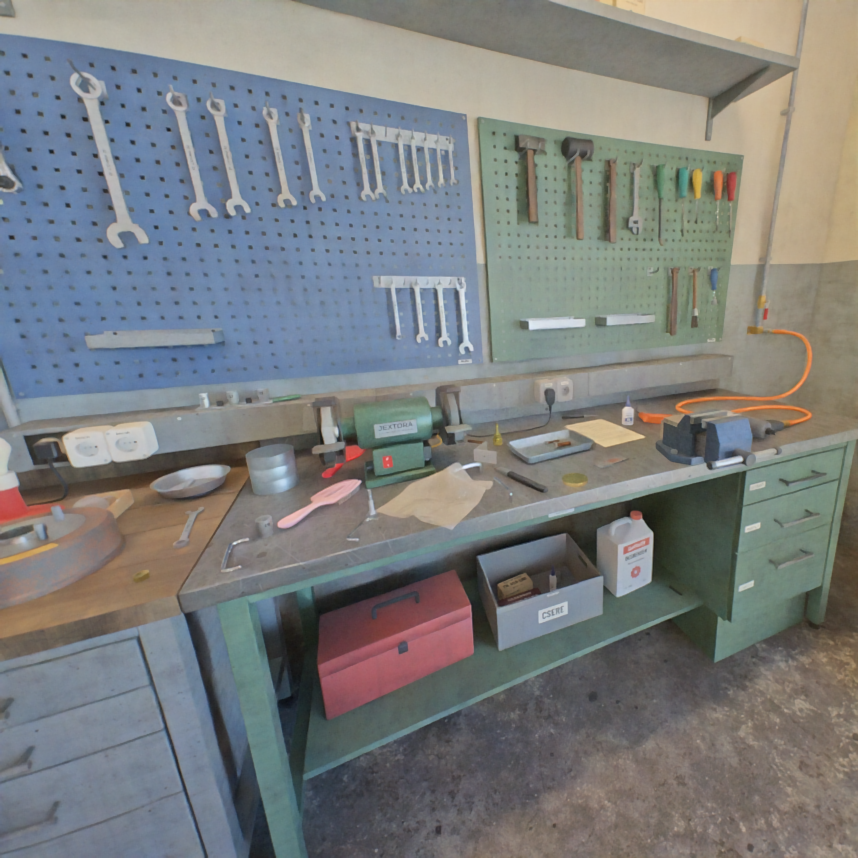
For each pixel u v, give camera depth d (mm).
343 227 1251
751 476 1329
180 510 977
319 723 1164
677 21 1562
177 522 925
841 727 1349
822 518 1551
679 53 1363
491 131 1360
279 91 1128
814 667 1553
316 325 1279
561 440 1364
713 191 1778
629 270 1697
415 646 1244
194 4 1048
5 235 993
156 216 1086
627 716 1379
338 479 1113
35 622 652
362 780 1228
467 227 1395
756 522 1395
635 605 1543
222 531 882
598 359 1761
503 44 1286
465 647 1331
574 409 1742
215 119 1068
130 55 1009
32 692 688
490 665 1312
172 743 805
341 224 1247
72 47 970
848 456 1519
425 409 1089
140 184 1063
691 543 1586
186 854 853
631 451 1258
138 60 1016
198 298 1154
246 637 799
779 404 1748
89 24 986
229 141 1110
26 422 1075
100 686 725
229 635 786
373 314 1336
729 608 1464
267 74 1128
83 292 1065
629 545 1546
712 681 1496
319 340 1291
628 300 1729
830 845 1073
